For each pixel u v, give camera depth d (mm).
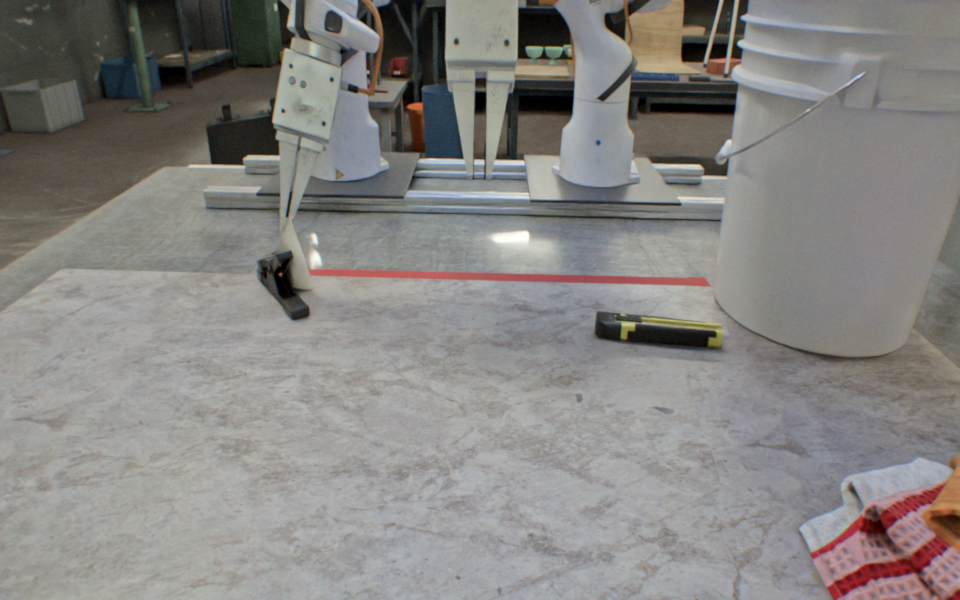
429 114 3756
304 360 758
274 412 670
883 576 452
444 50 6151
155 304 875
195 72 7756
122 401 682
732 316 854
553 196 1185
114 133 5020
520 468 601
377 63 854
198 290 914
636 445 631
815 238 732
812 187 716
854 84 648
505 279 964
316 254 1038
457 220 1180
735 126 822
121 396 690
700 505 562
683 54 6109
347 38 786
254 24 7946
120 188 3820
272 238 1095
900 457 619
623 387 718
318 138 862
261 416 664
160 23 7375
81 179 3968
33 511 544
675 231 1146
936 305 907
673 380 731
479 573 497
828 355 778
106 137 4905
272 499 562
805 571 501
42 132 4999
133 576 489
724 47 6075
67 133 5006
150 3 7145
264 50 8064
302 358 762
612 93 1181
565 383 723
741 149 768
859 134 672
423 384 718
